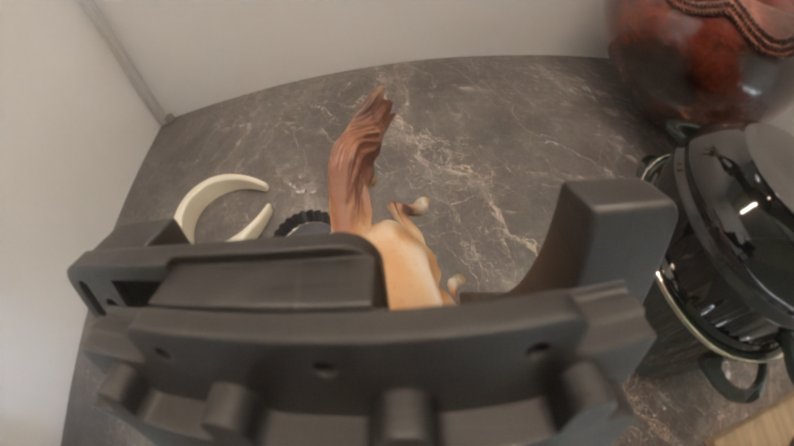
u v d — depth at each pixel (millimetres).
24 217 291
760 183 112
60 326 330
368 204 133
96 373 330
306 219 429
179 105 643
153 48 505
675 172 177
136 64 523
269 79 632
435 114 522
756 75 205
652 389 248
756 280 111
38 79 304
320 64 619
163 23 466
